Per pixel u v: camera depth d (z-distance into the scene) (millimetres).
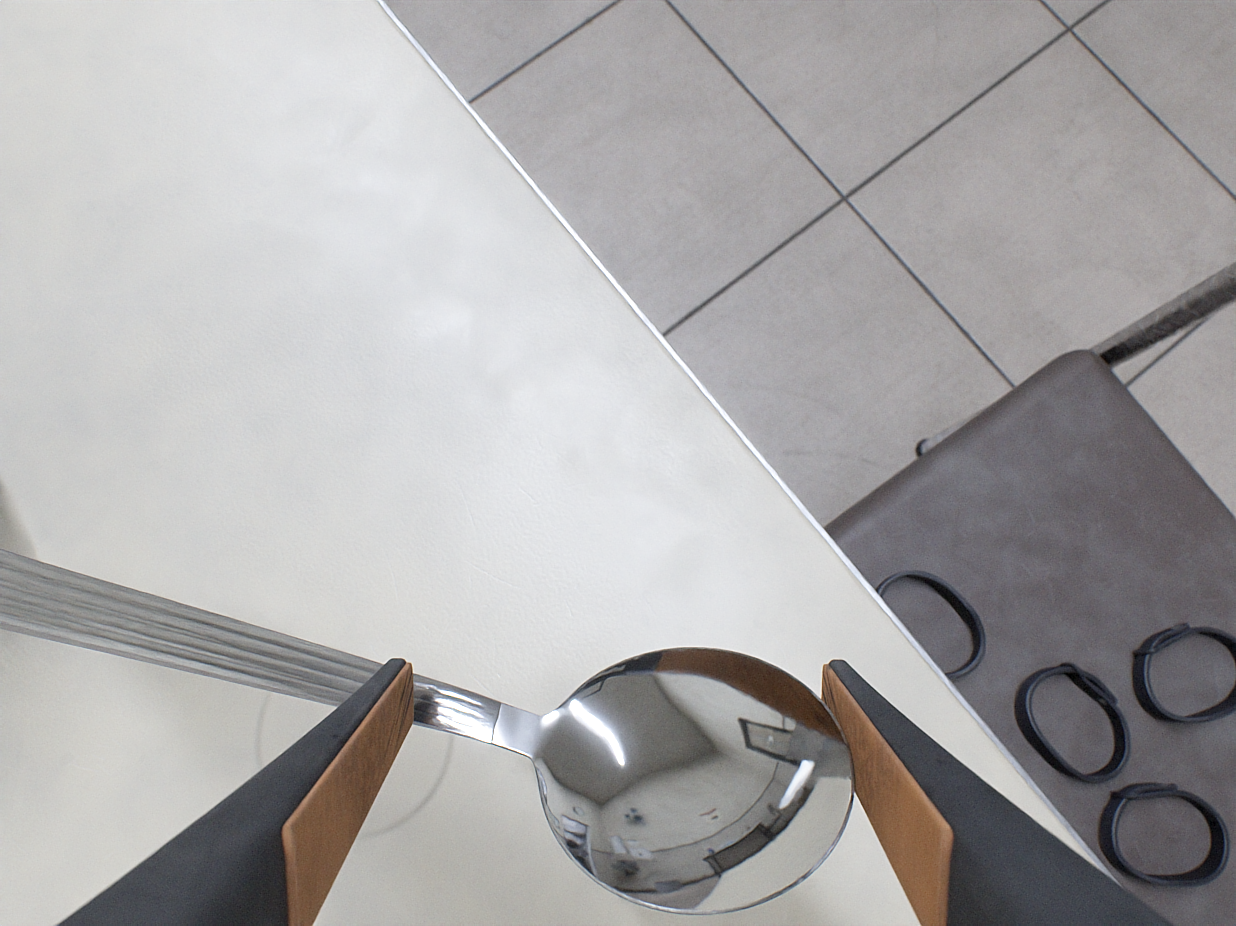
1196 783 559
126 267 315
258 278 315
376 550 297
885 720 136
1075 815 554
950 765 120
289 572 295
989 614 577
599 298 316
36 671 287
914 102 1170
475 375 309
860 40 1187
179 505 299
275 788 113
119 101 327
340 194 322
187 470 301
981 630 557
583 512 301
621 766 168
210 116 327
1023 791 286
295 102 329
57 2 335
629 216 1131
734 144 1153
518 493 302
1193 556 587
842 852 281
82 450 302
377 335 312
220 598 293
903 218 1137
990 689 568
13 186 320
